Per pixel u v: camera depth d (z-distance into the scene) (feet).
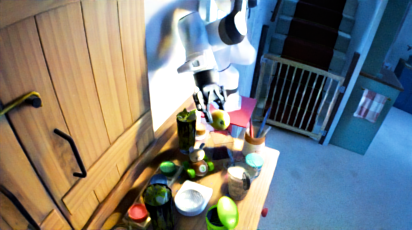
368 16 6.085
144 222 2.281
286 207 6.550
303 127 8.567
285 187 7.019
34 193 1.244
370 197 7.325
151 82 2.350
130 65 1.789
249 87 7.629
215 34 2.266
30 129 1.094
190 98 3.344
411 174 8.562
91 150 1.690
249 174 2.479
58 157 1.376
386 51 6.049
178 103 3.157
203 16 2.770
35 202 1.268
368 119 7.475
